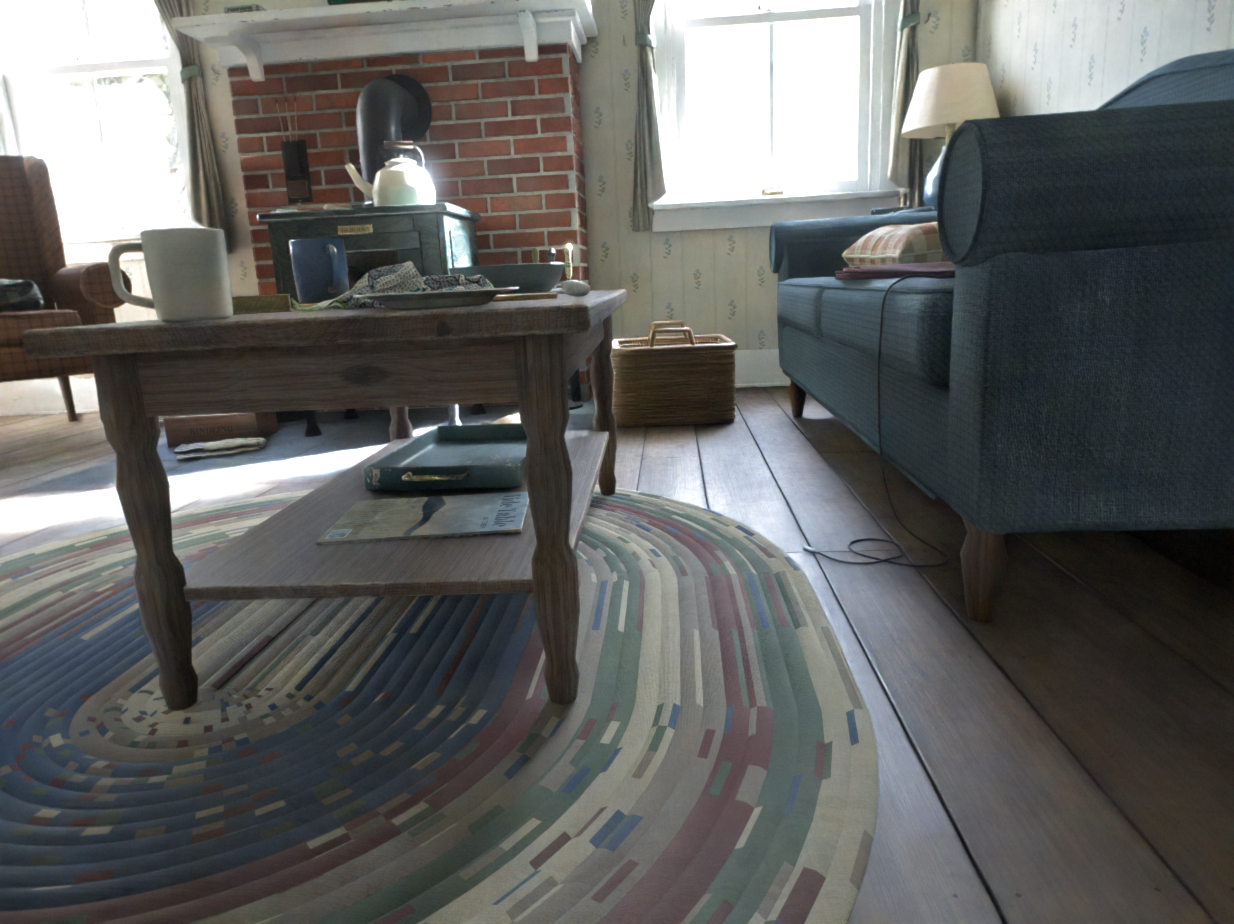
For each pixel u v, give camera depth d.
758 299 3.435
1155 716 0.865
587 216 3.408
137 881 0.681
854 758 0.806
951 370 1.043
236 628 1.193
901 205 3.245
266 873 0.687
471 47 2.990
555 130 3.052
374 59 3.040
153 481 0.901
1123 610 1.124
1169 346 0.929
